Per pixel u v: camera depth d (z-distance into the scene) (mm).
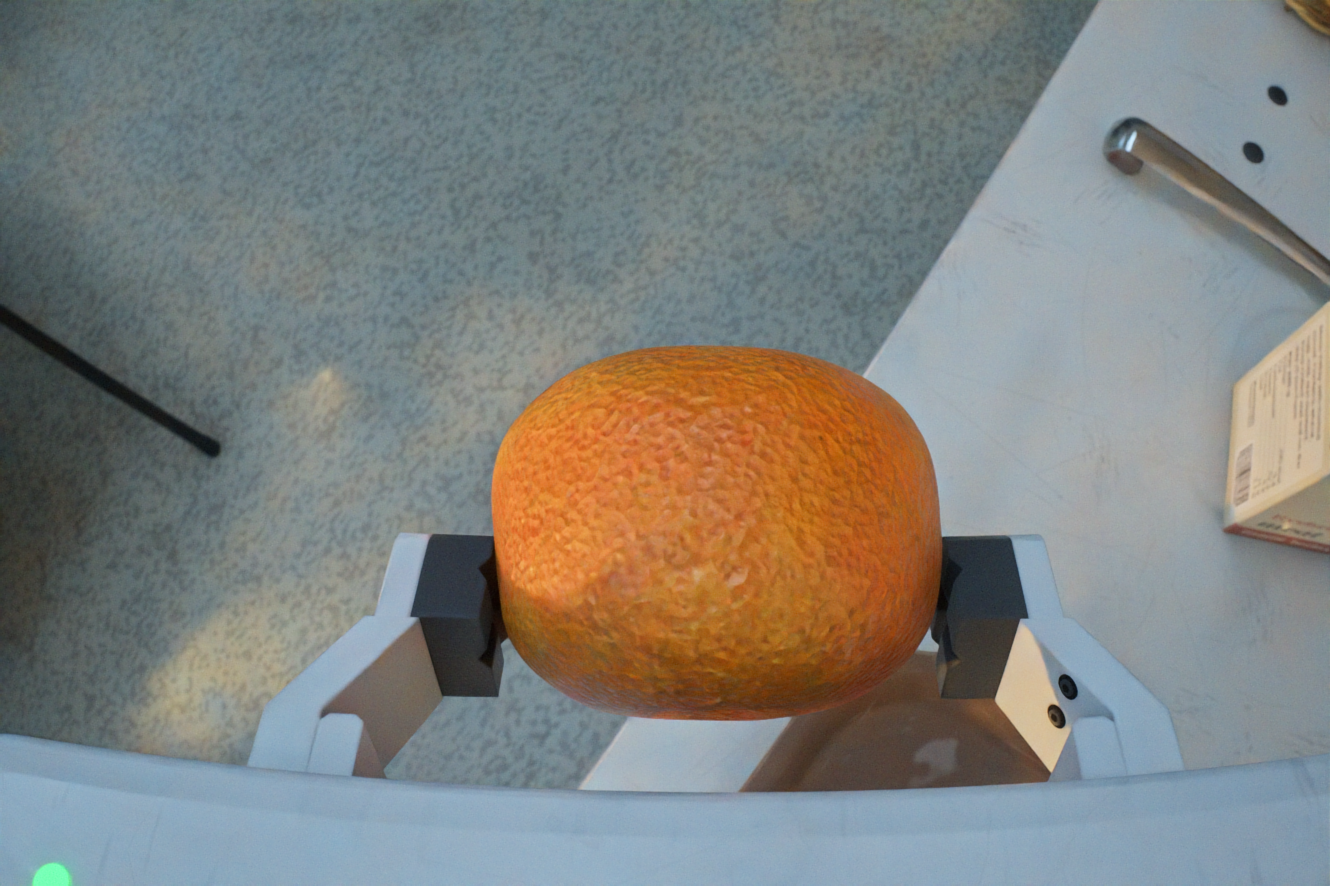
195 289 1364
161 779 115
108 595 1269
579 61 1396
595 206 1338
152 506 1293
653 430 130
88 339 1364
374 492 1271
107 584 1273
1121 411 450
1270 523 403
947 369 462
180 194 1406
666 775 430
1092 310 463
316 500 1275
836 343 1267
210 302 1357
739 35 1386
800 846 108
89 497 1305
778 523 125
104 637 1255
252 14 1478
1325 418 342
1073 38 1348
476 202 1355
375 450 1284
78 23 1522
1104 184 478
